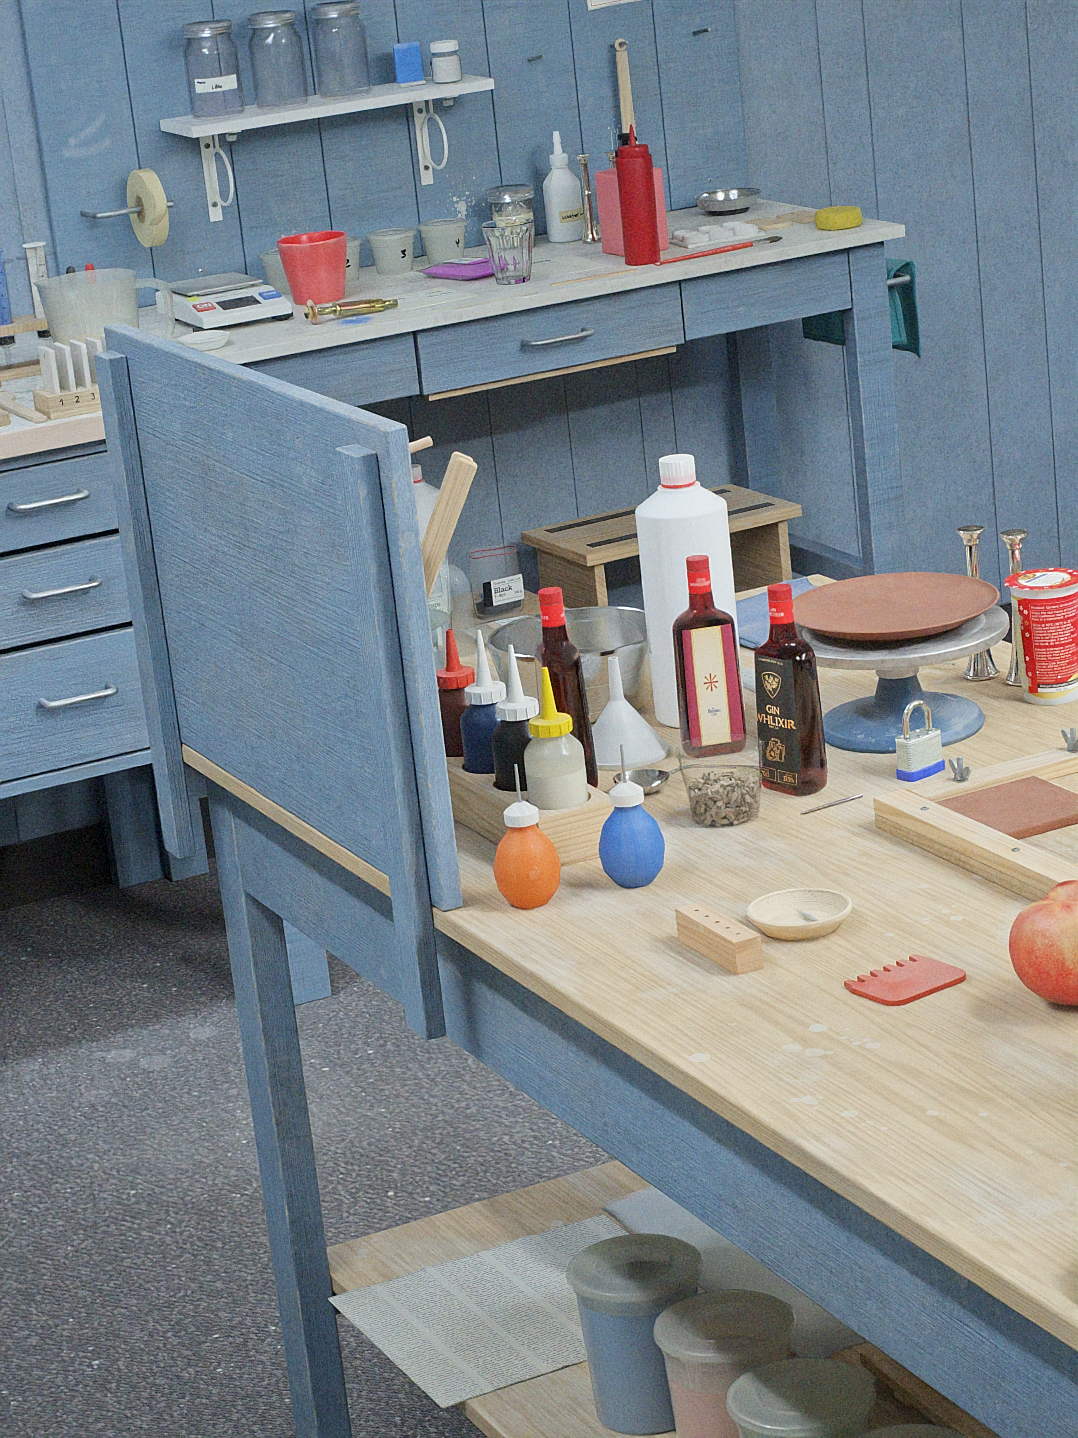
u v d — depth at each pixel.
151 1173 4.438
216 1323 4.011
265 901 3.218
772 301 5.318
